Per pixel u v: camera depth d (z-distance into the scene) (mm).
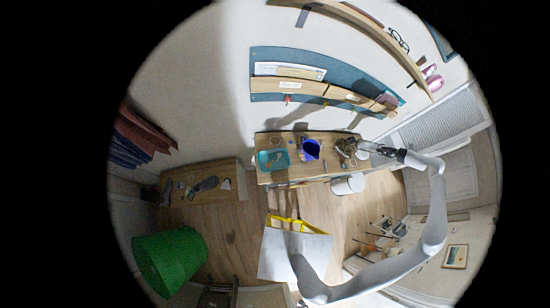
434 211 172
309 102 457
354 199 1665
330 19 84
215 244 968
